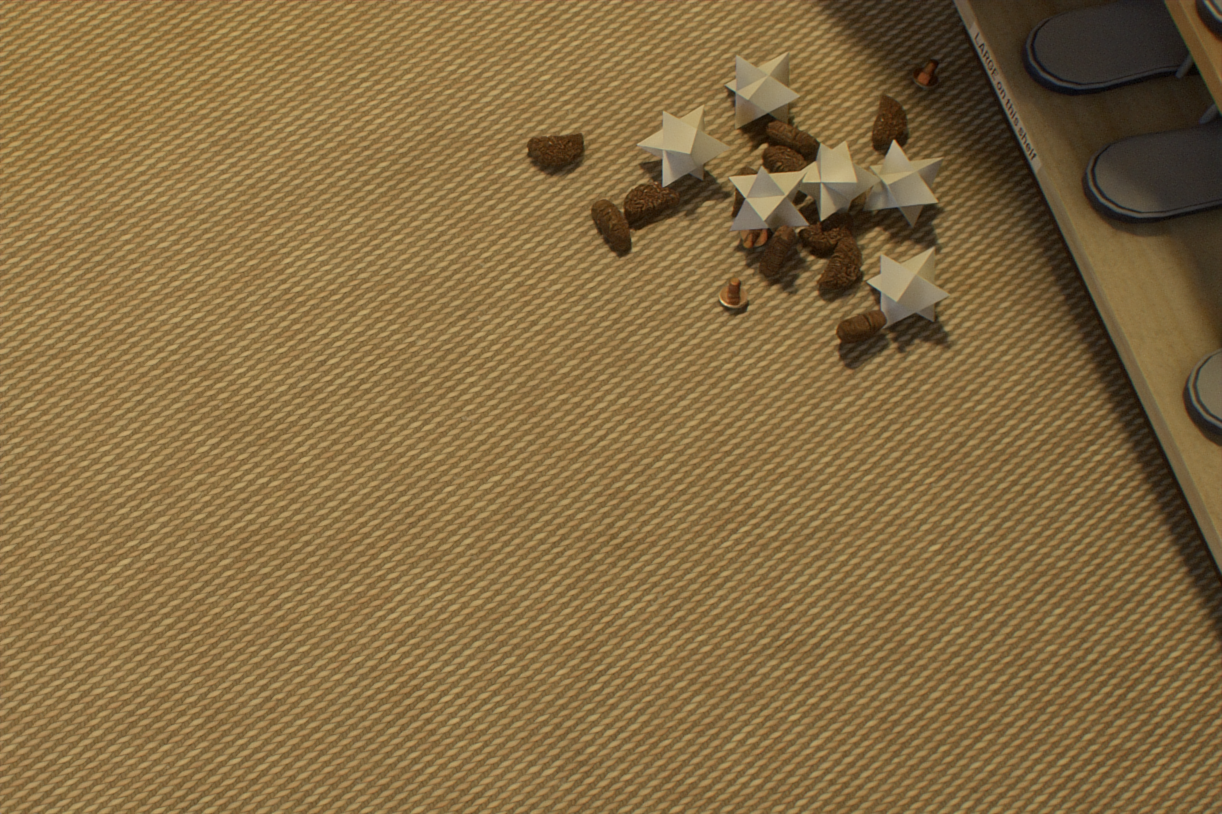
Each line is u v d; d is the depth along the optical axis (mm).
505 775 1791
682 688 1825
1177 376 1861
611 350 1932
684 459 1898
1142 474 1916
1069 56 1950
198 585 1835
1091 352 1956
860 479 1900
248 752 1786
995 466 1911
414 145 1995
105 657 1808
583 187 1988
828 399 1926
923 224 1993
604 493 1883
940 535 1886
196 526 1853
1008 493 1903
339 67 2020
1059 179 1923
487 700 1812
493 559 1857
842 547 1877
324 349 1918
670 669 1830
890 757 1813
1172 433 1842
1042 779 1813
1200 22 1732
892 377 1937
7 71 2000
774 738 1814
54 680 1799
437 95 2014
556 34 2044
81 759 1777
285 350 1915
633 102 2023
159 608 1826
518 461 1890
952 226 1994
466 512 1870
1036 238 1994
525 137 2004
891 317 1947
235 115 1996
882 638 1850
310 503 1866
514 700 1814
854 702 1828
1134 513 1902
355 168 1983
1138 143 1922
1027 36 1974
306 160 1983
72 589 1828
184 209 1959
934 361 1944
